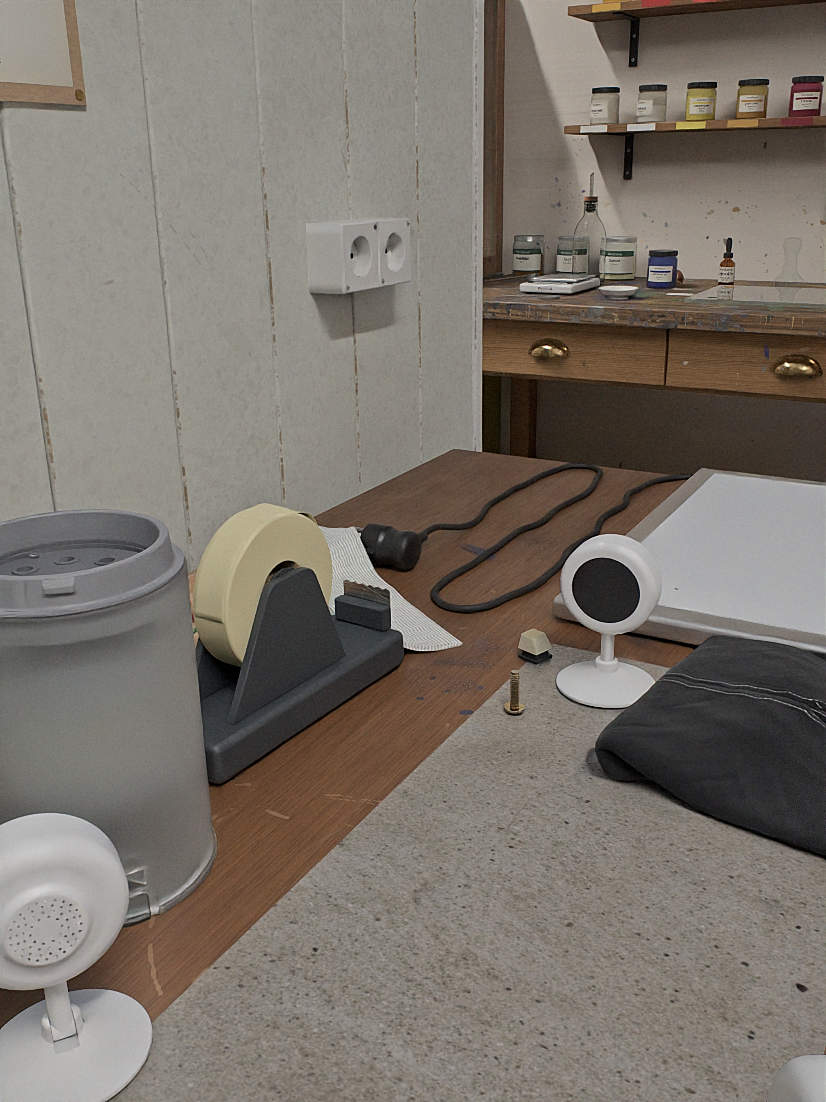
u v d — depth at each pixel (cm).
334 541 97.6
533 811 57.2
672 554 88.6
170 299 87.8
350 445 115.7
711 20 256.7
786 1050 41.5
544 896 50.5
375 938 47.9
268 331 99.9
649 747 58.3
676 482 116.5
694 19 258.5
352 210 109.0
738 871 52.0
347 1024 43.1
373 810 57.5
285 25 95.2
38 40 72.1
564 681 70.4
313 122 101.0
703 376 223.5
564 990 44.7
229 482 98.3
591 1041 42.1
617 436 301.6
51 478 80.0
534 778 60.3
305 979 45.6
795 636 73.1
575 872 52.2
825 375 211.4
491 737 64.7
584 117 278.7
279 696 64.4
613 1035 42.3
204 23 86.3
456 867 52.7
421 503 110.7
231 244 93.4
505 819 56.5
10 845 37.5
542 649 74.1
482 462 125.8
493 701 69.1
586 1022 43.0
